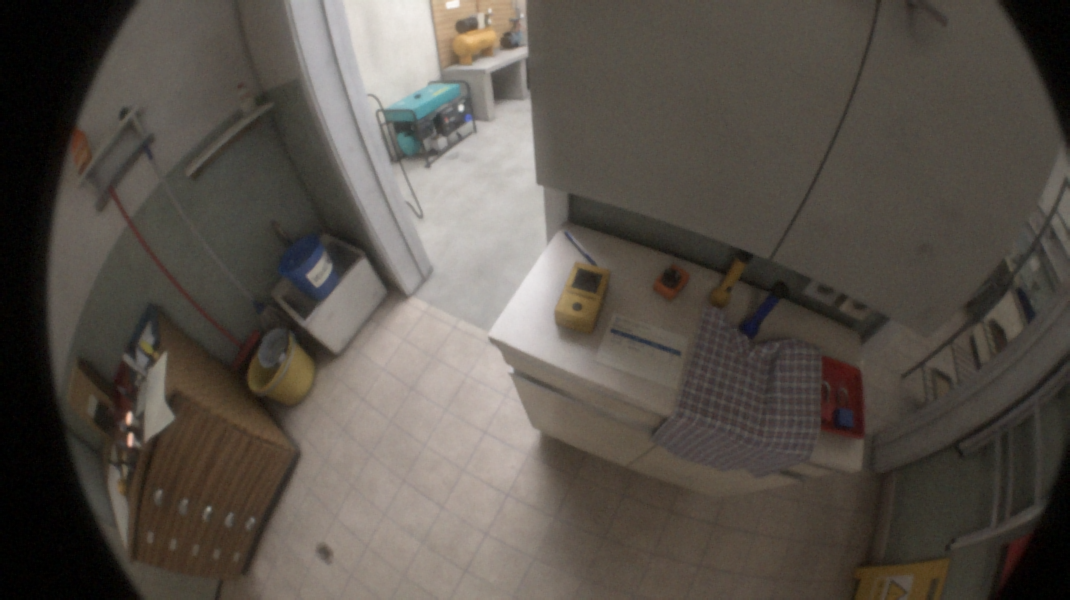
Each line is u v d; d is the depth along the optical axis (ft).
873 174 0.763
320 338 4.185
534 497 3.592
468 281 5.664
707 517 3.337
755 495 3.434
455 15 7.767
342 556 2.756
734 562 2.893
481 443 4.003
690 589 2.744
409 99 7.361
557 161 1.436
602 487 3.676
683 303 1.982
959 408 1.803
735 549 3.007
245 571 1.937
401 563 2.878
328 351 4.727
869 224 0.900
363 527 3.100
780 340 1.579
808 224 1.074
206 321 2.952
